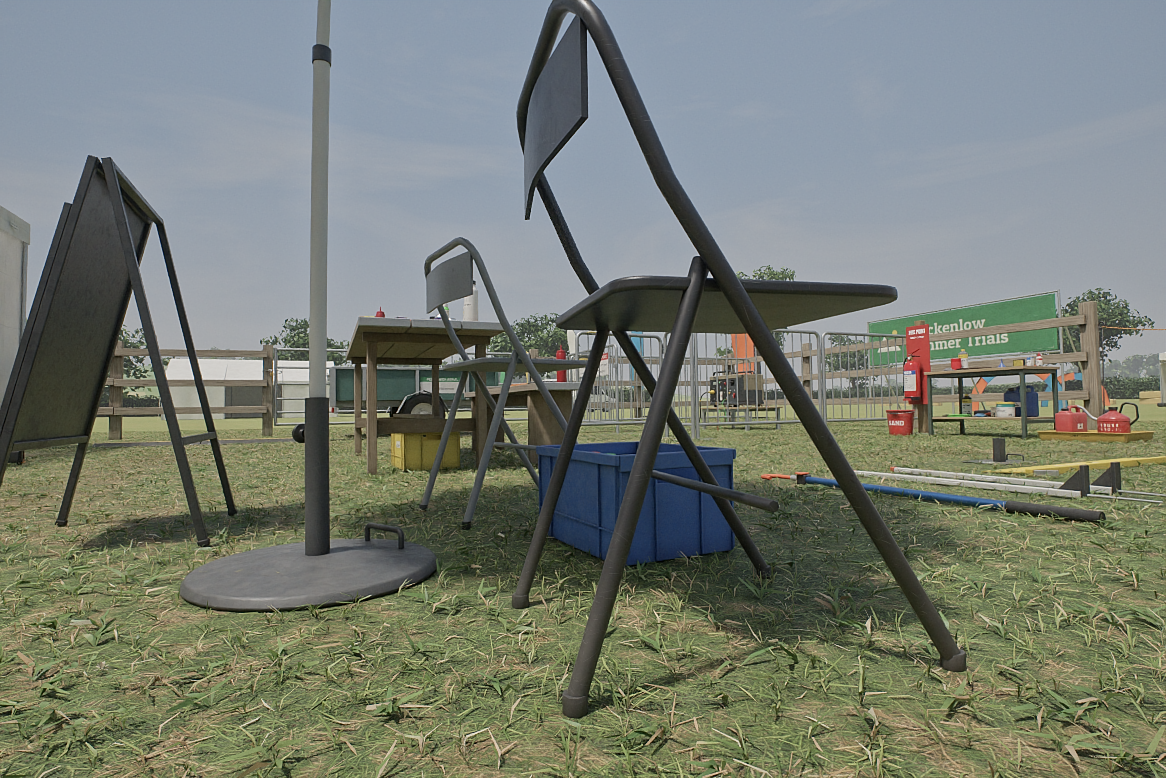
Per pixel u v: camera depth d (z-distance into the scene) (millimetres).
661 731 558
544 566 1198
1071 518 1512
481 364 1701
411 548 1255
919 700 624
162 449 5099
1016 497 1938
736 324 949
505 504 1994
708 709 618
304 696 656
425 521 1705
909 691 645
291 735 576
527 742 561
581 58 642
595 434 6916
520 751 546
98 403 1713
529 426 3310
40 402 1381
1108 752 517
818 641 790
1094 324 5563
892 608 911
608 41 629
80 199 1328
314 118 1182
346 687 678
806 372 9019
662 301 733
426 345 3621
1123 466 2704
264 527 1639
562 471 968
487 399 2033
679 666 696
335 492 2344
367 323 2739
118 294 1693
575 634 833
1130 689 625
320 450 1152
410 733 579
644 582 1077
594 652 614
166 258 1788
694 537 1253
